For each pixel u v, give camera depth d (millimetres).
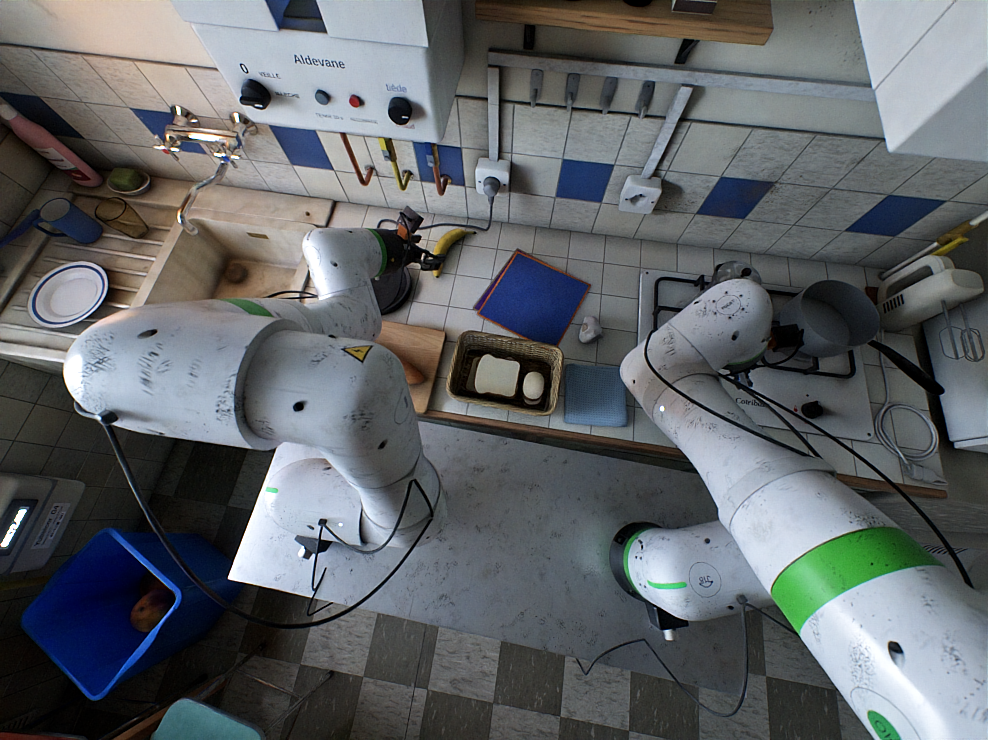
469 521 877
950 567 412
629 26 558
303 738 1454
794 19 626
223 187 1191
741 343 562
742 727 1455
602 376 977
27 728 1174
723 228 1039
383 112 637
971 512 998
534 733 1453
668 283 1070
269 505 660
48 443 1328
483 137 900
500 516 880
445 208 1135
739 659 787
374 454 373
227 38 568
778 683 1498
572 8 553
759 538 375
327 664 1530
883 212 919
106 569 1398
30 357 1015
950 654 261
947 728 247
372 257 793
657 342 601
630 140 850
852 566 313
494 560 850
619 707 1477
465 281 1088
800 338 654
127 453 1607
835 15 614
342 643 1553
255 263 1325
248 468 1783
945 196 859
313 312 565
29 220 1150
